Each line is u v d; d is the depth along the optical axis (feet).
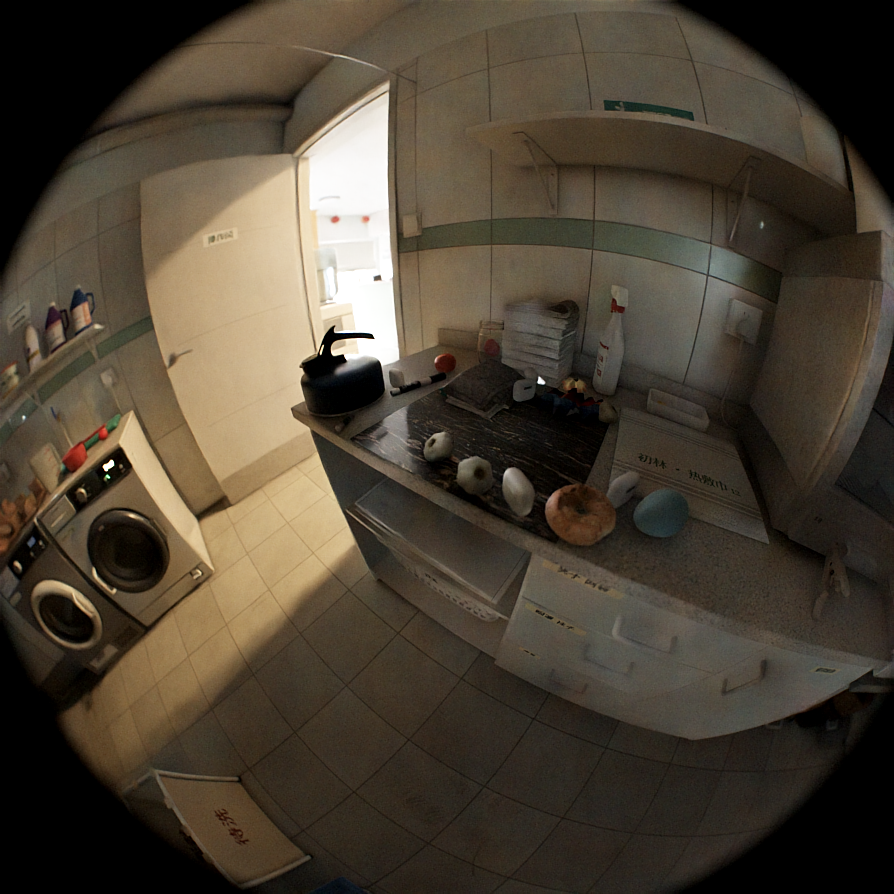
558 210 1.738
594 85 0.748
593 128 0.791
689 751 1.177
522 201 1.845
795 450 0.738
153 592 2.188
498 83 1.067
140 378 2.605
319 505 4.795
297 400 5.296
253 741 1.407
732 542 0.845
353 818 0.933
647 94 0.587
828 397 0.488
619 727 1.785
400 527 2.419
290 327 4.547
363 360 1.905
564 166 1.453
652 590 0.765
